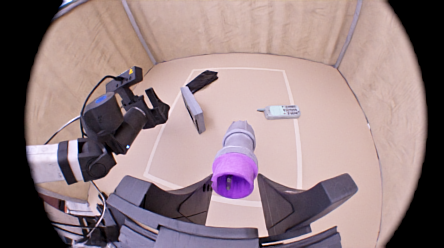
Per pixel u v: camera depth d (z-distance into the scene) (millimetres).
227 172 101
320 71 490
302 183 250
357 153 239
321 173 249
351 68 370
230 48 638
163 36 583
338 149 271
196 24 513
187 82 544
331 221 161
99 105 103
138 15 408
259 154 317
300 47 512
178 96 495
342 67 449
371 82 240
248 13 422
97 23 209
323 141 298
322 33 377
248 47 605
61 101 157
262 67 536
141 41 571
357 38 246
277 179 271
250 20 456
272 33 500
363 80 294
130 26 434
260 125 366
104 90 414
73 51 152
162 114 261
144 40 593
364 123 285
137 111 211
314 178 248
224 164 114
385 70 135
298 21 383
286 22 412
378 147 200
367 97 279
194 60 672
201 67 604
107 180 305
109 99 118
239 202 254
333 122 325
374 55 175
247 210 239
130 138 177
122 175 318
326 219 171
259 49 609
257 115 387
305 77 469
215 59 635
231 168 105
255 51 626
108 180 305
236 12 431
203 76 524
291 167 280
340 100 370
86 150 99
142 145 382
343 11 203
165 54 706
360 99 334
